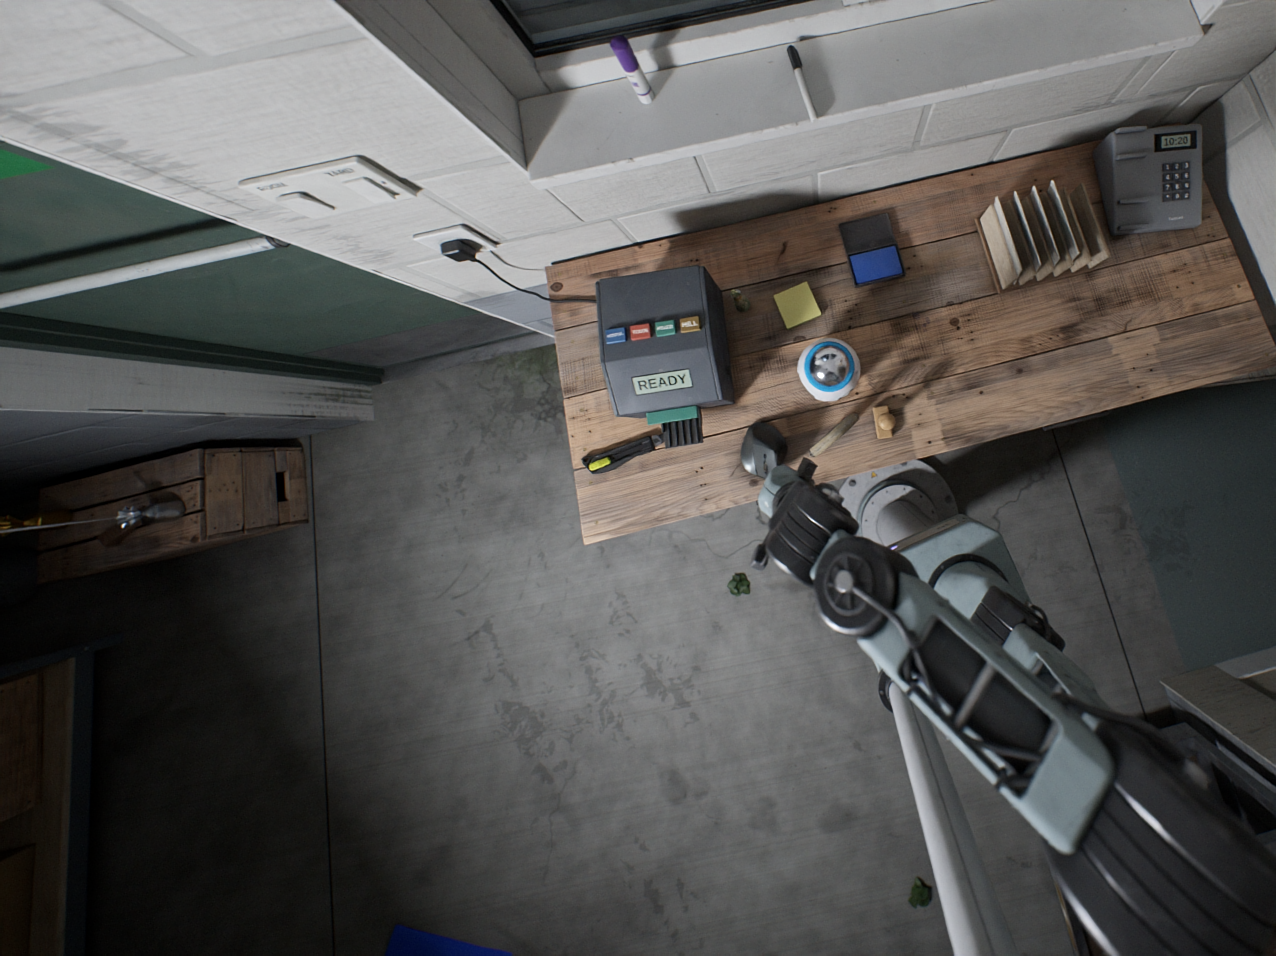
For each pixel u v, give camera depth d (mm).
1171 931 226
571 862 1500
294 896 1480
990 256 913
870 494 1612
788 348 889
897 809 1531
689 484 843
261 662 1599
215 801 1525
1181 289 914
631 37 655
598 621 1628
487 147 599
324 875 1490
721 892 1488
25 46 377
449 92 527
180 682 1587
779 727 1572
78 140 463
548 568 1658
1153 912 231
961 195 947
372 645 1610
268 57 432
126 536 1384
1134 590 1655
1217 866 229
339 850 1503
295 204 589
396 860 1499
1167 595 1653
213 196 569
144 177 520
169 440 1402
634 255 921
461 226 736
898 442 858
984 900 398
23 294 780
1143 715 1585
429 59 506
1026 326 899
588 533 827
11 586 1568
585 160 661
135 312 1064
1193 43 718
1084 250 854
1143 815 253
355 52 445
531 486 1708
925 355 888
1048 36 701
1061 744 280
